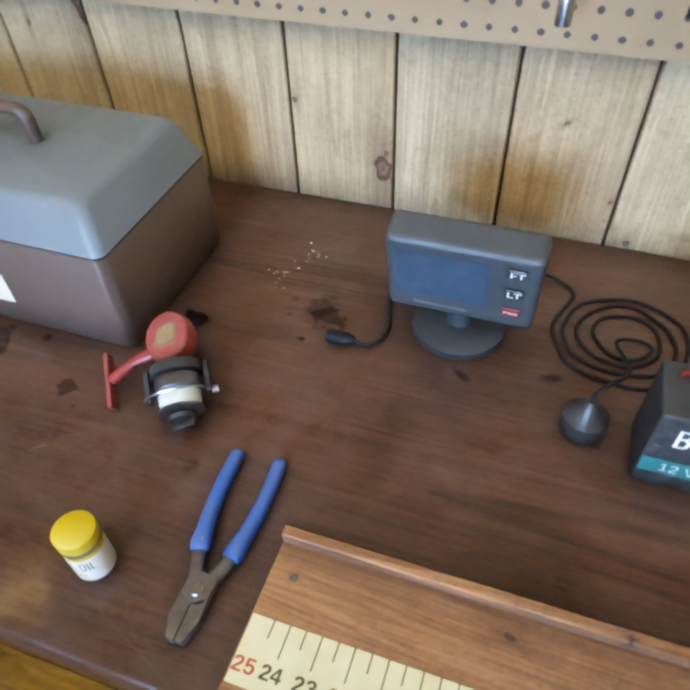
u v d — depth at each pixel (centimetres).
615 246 80.3
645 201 74.9
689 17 53.2
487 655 46.3
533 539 53.6
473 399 64.0
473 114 74.2
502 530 54.2
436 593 49.5
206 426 62.5
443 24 65.9
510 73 69.6
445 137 77.3
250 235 83.6
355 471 58.6
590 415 58.2
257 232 84.0
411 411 63.1
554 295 74.2
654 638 45.5
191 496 57.2
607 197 76.0
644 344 68.2
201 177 74.4
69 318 69.3
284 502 56.5
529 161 76.0
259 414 63.3
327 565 51.2
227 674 45.8
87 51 85.3
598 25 61.4
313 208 87.4
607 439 60.3
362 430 61.7
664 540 53.3
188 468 59.2
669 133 68.6
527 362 67.2
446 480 57.7
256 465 59.3
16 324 73.0
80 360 68.9
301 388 65.5
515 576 51.5
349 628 47.8
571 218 79.5
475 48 68.9
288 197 89.4
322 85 77.7
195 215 75.0
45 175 62.0
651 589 50.5
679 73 64.2
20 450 61.1
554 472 58.0
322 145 83.8
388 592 49.6
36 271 65.0
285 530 51.9
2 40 88.5
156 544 54.1
